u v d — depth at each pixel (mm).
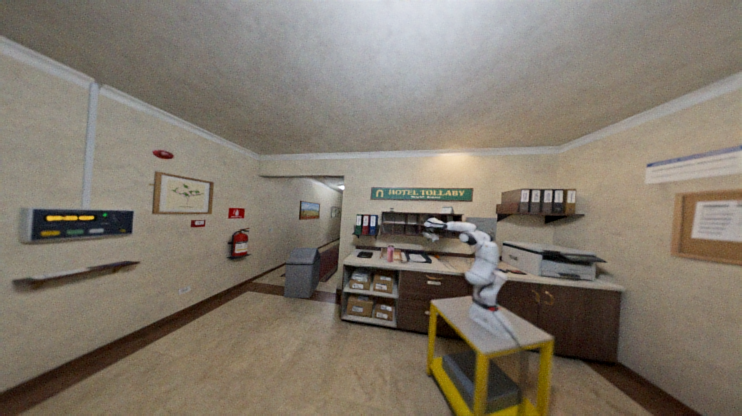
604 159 1213
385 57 718
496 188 1644
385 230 1830
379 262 1371
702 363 792
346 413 775
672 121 927
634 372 997
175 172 1323
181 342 1143
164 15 593
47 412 735
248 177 1999
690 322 830
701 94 832
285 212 2756
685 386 832
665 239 922
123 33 661
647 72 740
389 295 1334
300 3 543
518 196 1387
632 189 1062
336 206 5356
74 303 930
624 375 1026
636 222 1035
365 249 1842
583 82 806
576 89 851
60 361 901
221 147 1662
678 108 906
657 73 743
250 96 1000
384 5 540
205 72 836
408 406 813
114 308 1070
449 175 1725
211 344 1136
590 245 1261
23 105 768
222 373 940
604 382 975
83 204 929
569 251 1151
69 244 903
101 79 910
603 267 1177
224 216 1741
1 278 749
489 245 815
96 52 749
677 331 865
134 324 1161
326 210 4534
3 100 729
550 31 595
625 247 1075
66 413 734
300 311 1550
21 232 773
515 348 661
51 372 875
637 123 1055
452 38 631
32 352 827
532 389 919
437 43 652
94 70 851
